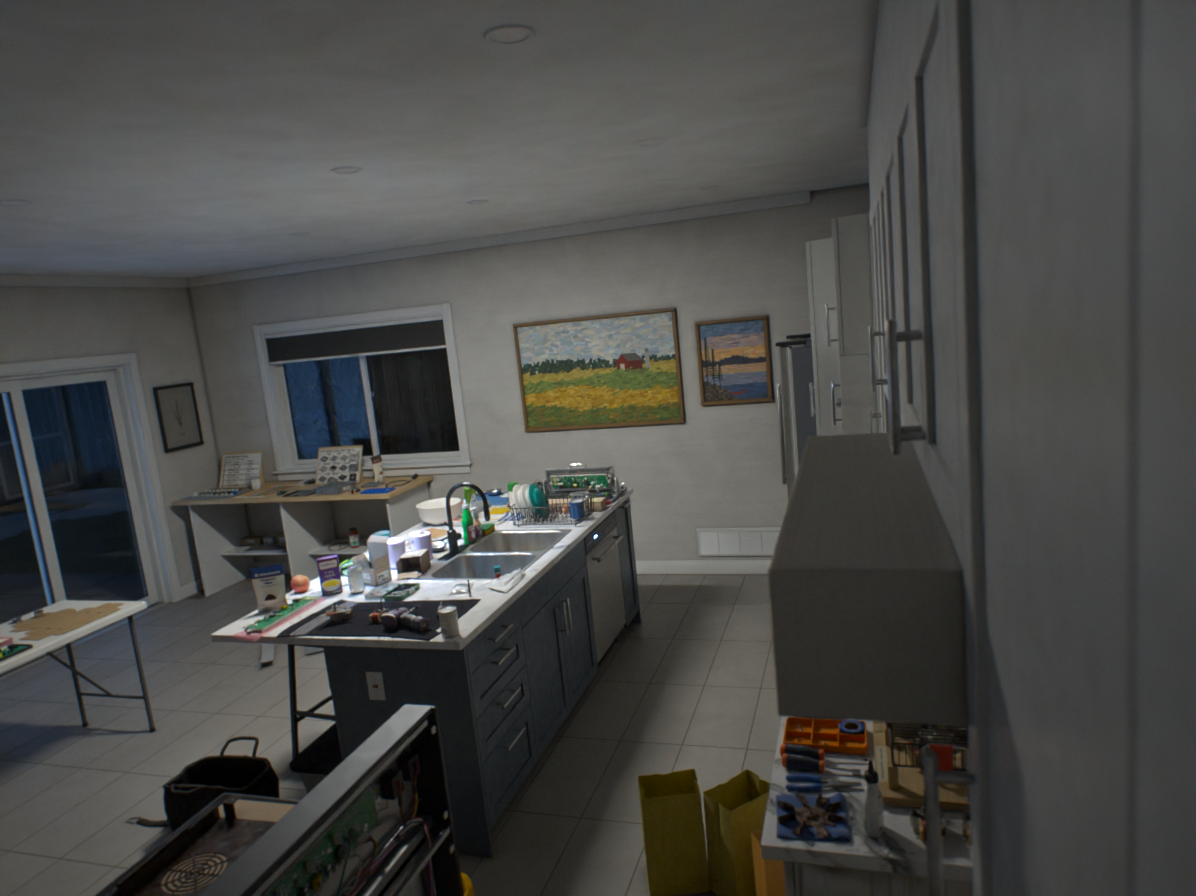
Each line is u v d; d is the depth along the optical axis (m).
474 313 6.402
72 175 2.973
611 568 4.771
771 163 4.237
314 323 6.837
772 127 3.365
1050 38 0.363
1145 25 0.226
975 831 0.712
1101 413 0.285
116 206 3.625
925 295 0.973
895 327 1.012
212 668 5.315
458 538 4.101
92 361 6.222
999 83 0.485
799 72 2.588
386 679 3.113
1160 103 0.218
